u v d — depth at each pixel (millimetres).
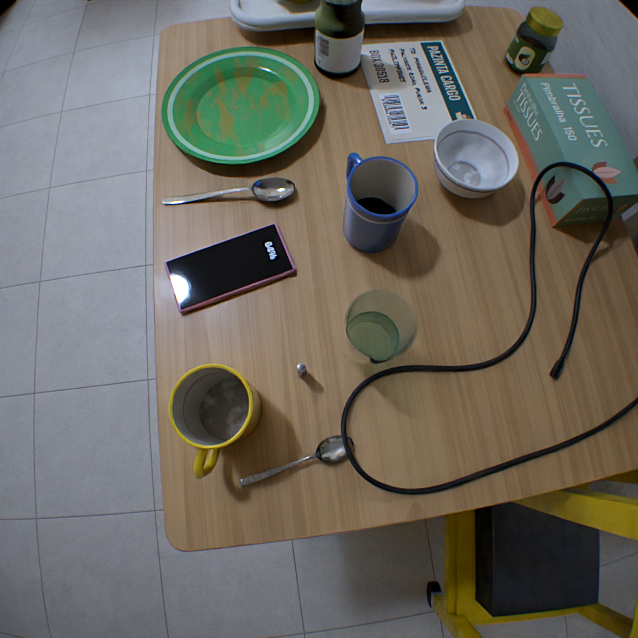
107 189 1378
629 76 490
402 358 475
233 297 492
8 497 1089
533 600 762
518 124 551
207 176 539
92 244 1318
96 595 1025
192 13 1643
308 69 597
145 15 1644
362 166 442
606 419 457
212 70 575
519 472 440
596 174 466
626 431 453
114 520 1085
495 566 783
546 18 515
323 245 513
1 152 1429
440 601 926
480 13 649
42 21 1665
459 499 432
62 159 1415
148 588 1037
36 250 1310
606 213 507
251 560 1066
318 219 523
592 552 787
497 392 465
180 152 550
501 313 492
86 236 1326
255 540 418
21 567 1034
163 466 437
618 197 462
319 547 1078
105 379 1195
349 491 433
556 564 782
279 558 1069
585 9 528
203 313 486
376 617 1028
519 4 699
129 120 1465
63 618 1000
